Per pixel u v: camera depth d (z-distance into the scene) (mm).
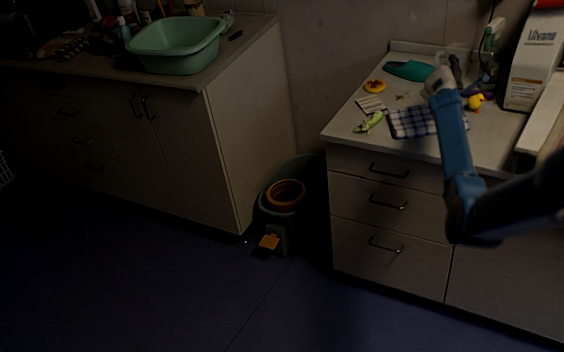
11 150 3234
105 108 2380
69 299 2734
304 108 2483
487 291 1930
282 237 2480
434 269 1998
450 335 2142
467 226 1099
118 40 2214
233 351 2323
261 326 2371
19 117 2866
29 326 2680
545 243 1625
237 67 2080
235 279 2573
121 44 2184
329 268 2486
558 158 764
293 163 2615
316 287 2436
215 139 2138
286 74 2385
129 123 2369
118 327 2549
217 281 2590
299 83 2388
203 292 2567
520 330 2081
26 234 3138
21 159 3254
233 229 2554
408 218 1877
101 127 2518
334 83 2285
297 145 2688
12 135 3074
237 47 2052
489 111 1668
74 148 2802
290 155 2684
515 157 1441
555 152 774
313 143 2619
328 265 2499
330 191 1989
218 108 2079
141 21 2333
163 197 2686
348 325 2275
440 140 1289
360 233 2073
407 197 1807
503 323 2107
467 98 1731
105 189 2958
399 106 1775
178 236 2843
